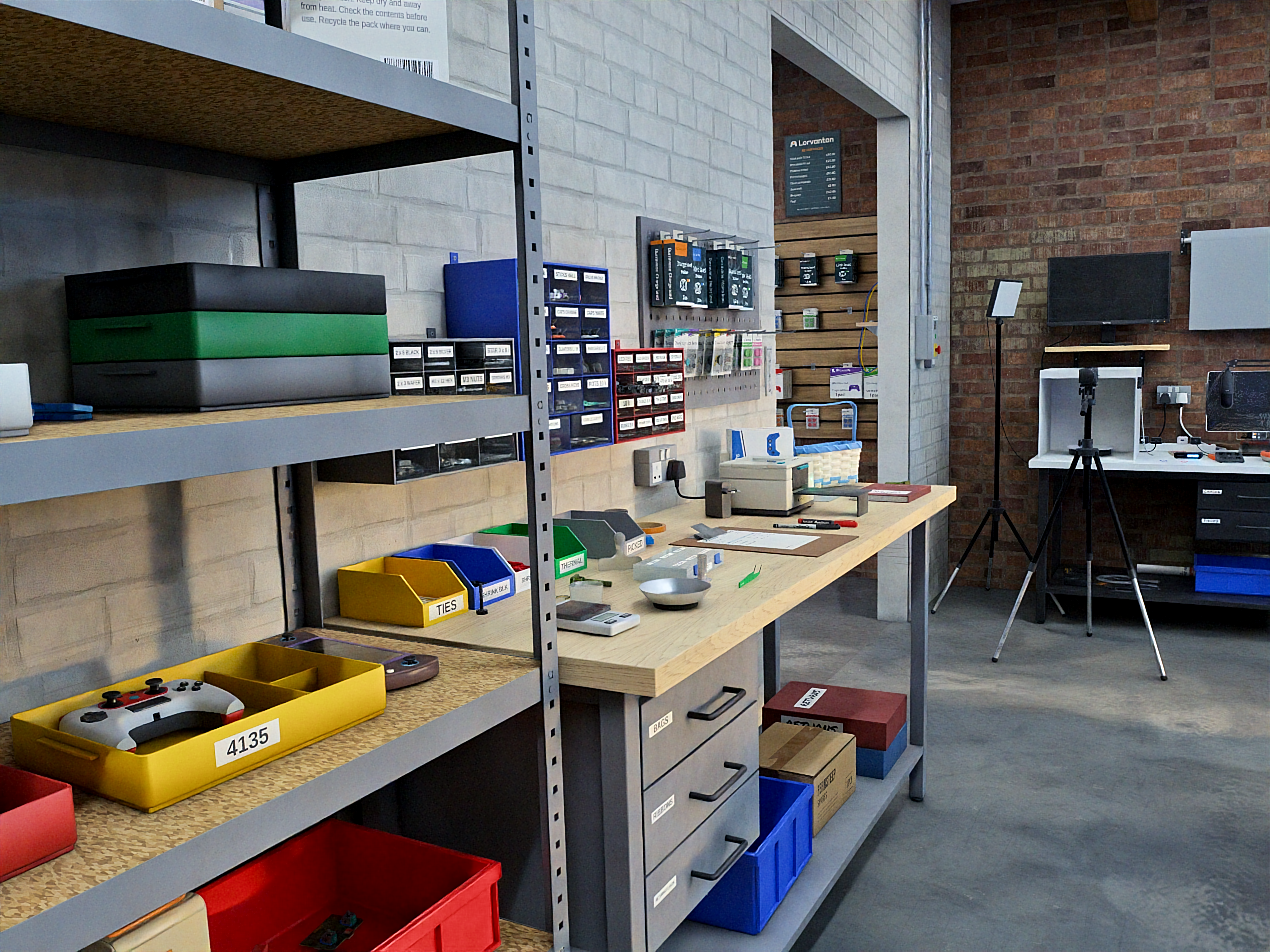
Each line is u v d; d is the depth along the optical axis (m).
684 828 1.531
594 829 1.458
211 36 0.838
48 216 1.177
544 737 1.312
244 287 1.120
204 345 1.077
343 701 1.089
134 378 1.121
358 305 1.273
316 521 1.562
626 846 1.382
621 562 1.875
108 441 0.773
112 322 1.127
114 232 1.250
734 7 2.849
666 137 2.518
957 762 3.206
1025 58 5.076
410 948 1.198
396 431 1.053
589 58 2.198
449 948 1.262
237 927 1.324
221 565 1.410
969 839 2.701
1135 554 5.116
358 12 1.145
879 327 4.744
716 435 2.840
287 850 1.396
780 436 2.738
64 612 1.212
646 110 2.426
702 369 2.656
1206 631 4.535
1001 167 5.194
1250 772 3.045
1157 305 4.782
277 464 0.918
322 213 1.549
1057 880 2.475
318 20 1.129
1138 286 4.811
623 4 2.314
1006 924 2.294
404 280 1.715
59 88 1.026
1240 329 4.778
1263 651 4.216
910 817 2.841
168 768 0.910
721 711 1.534
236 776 0.979
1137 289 4.814
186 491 1.357
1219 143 4.723
